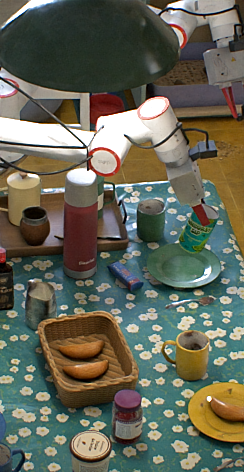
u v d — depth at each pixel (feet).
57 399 10.284
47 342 10.784
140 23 8.972
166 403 10.283
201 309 11.243
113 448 9.868
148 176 17.486
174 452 9.853
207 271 11.626
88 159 9.956
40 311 10.825
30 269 11.630
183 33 11.513
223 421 10.112
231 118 18.774
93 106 18.870
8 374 10.503
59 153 10.079
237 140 18.293
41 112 18.249
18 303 11.237
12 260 11.729
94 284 11.482
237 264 11.746
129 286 11.418
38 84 8.786
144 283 11.514
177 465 9.745
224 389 10.358
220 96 18.616
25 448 9.841
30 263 11.701
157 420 10.126
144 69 8.846
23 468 9.675
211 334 10.978
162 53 8.989
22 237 11.979
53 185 17.245
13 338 10.863
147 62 8.875
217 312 11.216
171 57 9.039
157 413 10.189
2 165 12.761
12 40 8.999
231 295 11.403
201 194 10.422
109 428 10.040
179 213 12.400
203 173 17.584
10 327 10.976
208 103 18.669
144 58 8.871
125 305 11.258
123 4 9.054
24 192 11.891
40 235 11.759
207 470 9.713
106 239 11.992
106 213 12.328
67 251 11.396
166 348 10.817
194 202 10.472
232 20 11.680
